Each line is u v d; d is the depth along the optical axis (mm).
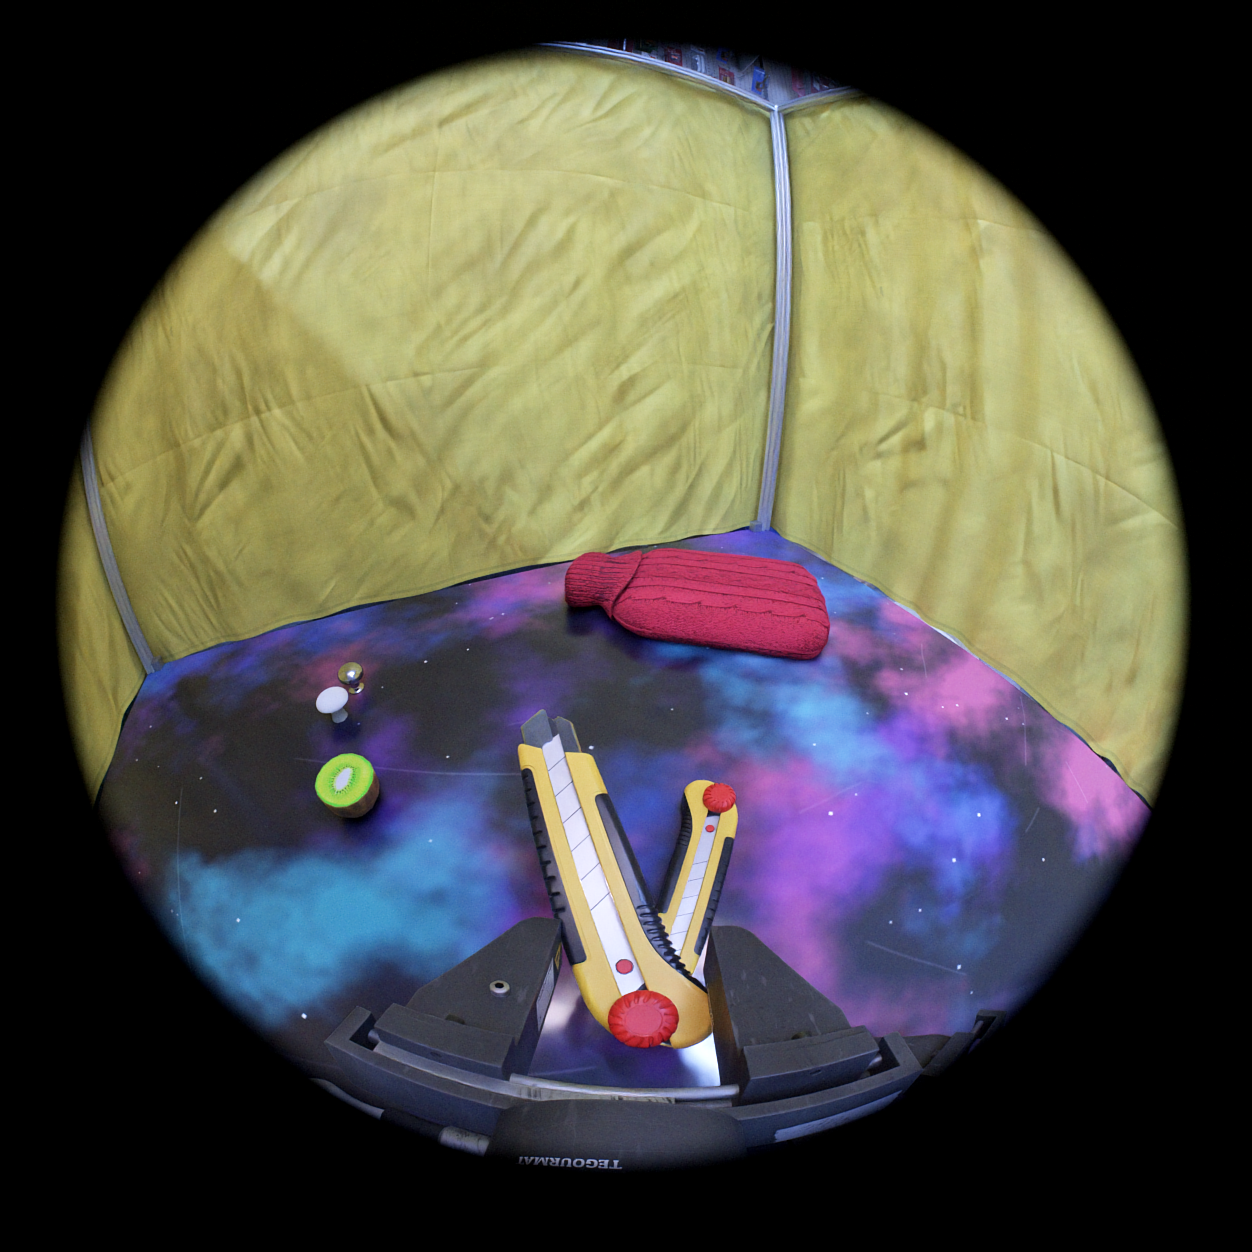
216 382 325
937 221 306
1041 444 326
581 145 362
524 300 478
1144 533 210
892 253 403
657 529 748
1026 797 277
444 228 376
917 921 210
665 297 547
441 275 412
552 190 395
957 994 143
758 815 315
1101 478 257
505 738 384
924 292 393
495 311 471
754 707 423
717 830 287
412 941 211
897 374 496
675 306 560
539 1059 150
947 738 364
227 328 298
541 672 466
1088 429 256
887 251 408
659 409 640
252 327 317
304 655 468
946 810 291
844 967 194
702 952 220
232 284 267
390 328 414
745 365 664
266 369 357
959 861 244
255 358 341
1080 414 260
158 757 274
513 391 540
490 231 405
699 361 630
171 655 418
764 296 615
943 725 381
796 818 309
